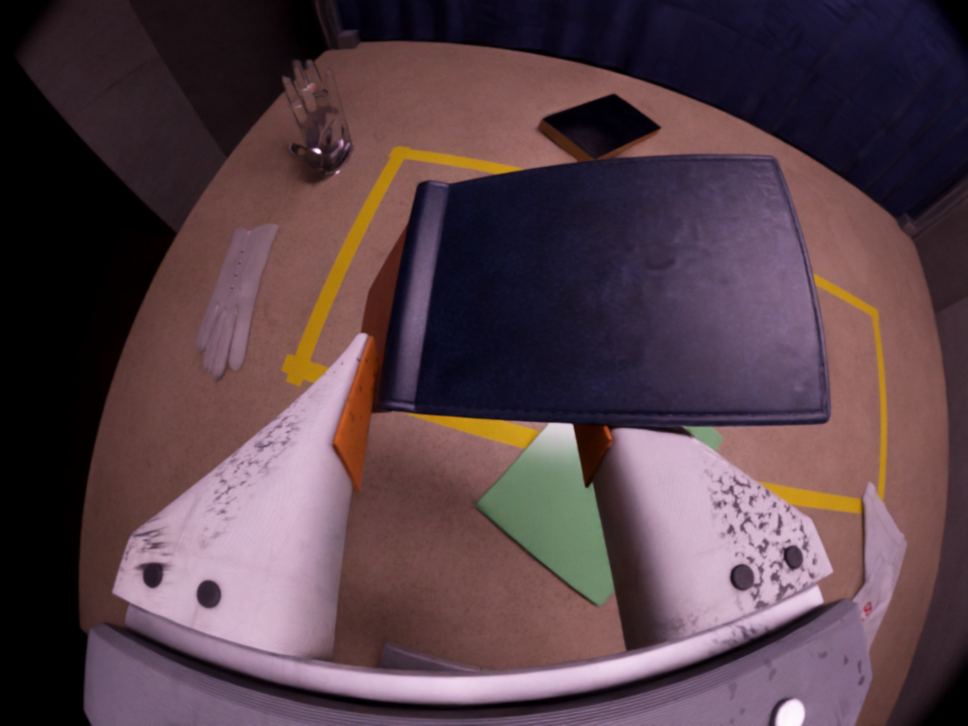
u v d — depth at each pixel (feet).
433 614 1.012
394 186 1.506
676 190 0.244
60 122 1.733
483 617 1.013
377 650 0.958
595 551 1.057
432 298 0.299
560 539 1.069
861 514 1.080
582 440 0.270
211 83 3.189
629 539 0.184
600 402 0.230
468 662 0.958
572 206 0.273
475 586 1.047
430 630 0.993
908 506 1.066
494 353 0.266
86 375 3.852
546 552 1.056
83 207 4.239
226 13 2.169
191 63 2.803
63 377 3.806
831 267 1.480
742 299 0.209
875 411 1.234
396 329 0.290
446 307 0.291
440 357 0.282
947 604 1.276
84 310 4.216
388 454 1.171
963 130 0.733
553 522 1.086
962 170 0.950
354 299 1.336
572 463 1.144
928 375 1.304
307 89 1.118
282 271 1.371
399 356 0.284
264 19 2.327
